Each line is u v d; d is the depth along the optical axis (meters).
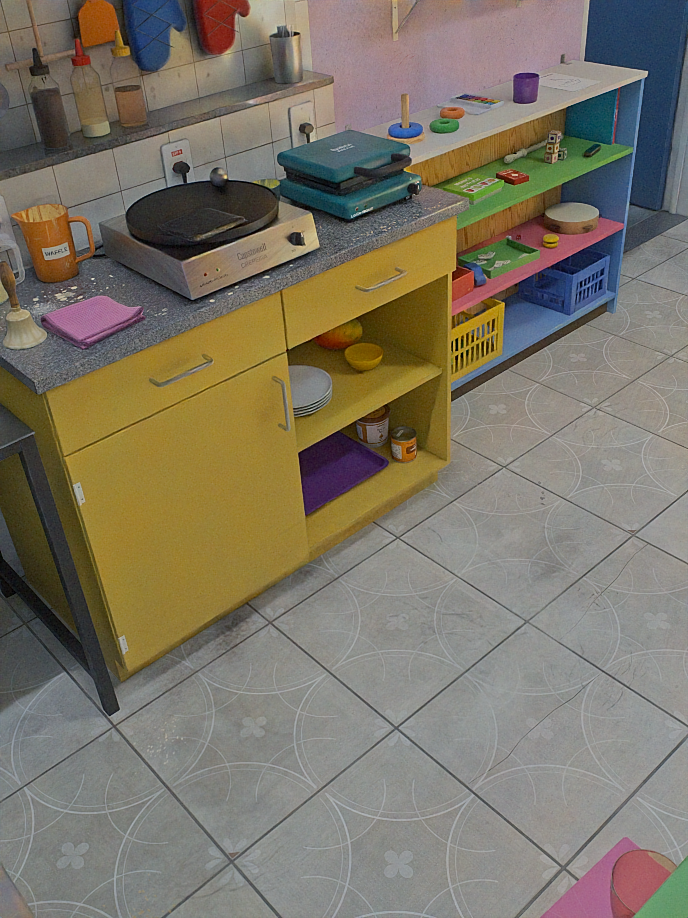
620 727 2.029
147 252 1.885
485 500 2.703
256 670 2.229
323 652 2.263
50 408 1.702
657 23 3.992
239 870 1.815
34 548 2.294
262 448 2.125
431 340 2.510
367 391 2.452
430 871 1.786
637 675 2.143
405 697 2.134
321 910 1.737
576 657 2.198
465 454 2.895
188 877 1.808
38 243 1.916
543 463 2.832
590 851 1.799
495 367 3.241
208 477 2.046
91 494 1.846
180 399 1.901
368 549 2.560
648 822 1.841
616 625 2.273
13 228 1.992
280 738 2.063
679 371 3.214
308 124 2.377
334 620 2.348
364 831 1.864
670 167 4.280
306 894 1.764
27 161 1.960
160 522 2.004
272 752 2.034
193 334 1.855
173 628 2.170
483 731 2.044
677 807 1.863
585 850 1.802
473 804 1.898
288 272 1.940
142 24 2.085
